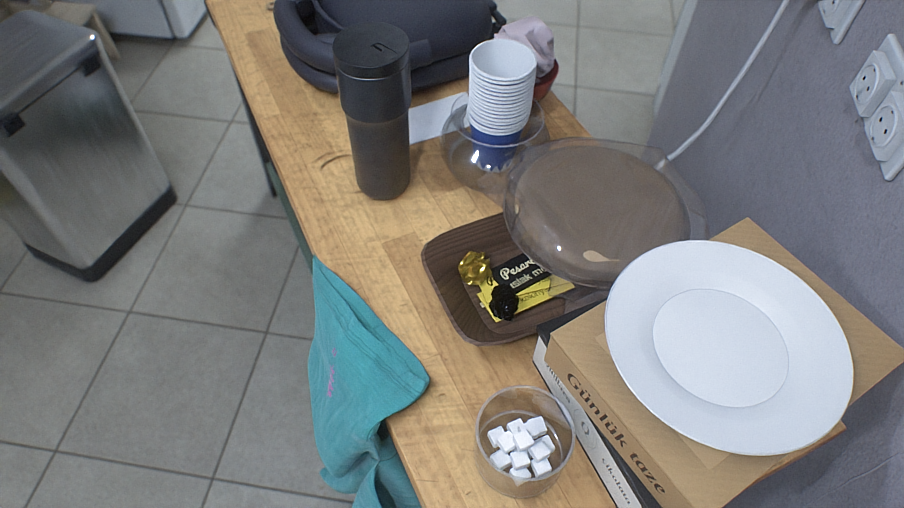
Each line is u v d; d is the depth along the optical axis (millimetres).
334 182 842
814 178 840
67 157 1567
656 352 545
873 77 690
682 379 530
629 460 534
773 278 580
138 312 1754
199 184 2051
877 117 672
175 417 1568
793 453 626
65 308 1756
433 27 883
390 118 701
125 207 1810
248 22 1066
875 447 636
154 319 1740
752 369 536
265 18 1073
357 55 651
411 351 691
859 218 721
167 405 1587
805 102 895
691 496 476
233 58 1005
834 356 531
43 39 1493
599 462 594
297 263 1863
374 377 663
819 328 549
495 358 687
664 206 713
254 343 1699
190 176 2072
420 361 683
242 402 1596
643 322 558
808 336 547
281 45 962
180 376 1637
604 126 2248
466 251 746
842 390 510
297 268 1852
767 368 537
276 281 1823
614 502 591
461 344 697
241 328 1728
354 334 688
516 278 726
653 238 685
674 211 709
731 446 481
